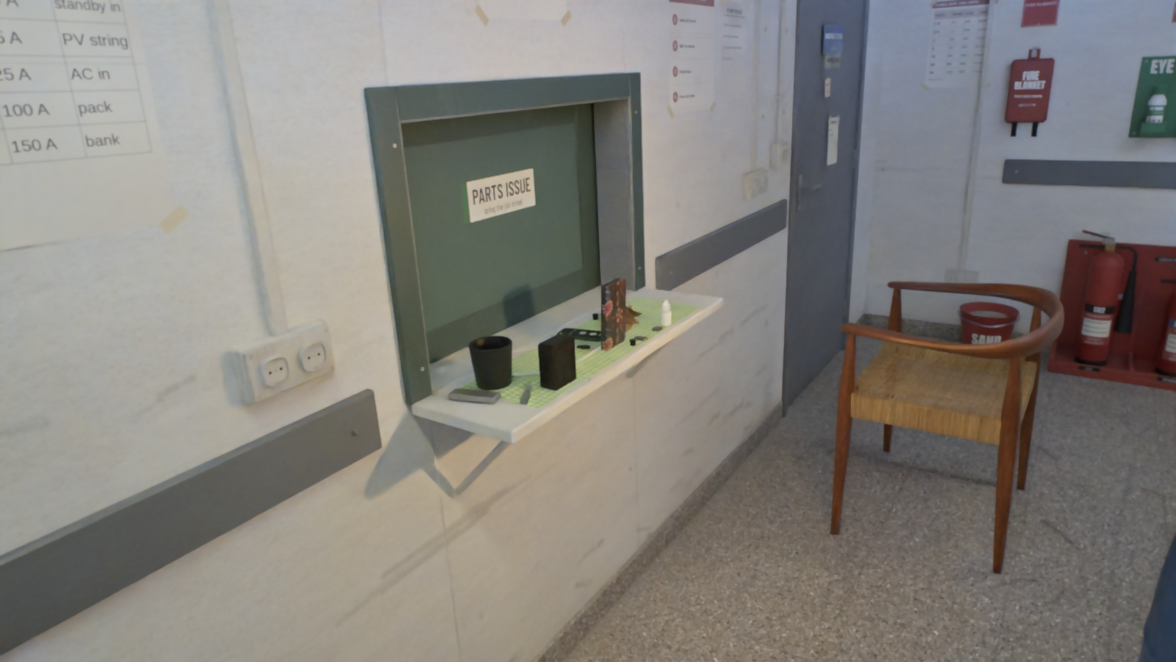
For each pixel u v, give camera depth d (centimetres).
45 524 95.9
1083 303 369.8
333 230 126.1
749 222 273.5
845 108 360.2
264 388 115.6
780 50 278.2
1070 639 205.1
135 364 102.4
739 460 300.8
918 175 410.7
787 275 321.2
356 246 130.5
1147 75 343.6
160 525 106.3
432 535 157.2
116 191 97.3
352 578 140.4
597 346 170.8
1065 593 222.5
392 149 132.1
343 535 137.1
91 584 99.6
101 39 93.4
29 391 92.3
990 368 259.3
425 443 151.6
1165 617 134.7
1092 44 352.2
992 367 259.7
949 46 384.7
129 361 101.7
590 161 205.5
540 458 186.4
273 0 111.6
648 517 242.1
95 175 94.9
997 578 230.3
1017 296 260.8
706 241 245.0
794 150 304.4
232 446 116.1
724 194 256.5
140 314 102.0
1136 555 237.5
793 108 299.6
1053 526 254.0
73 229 93.7
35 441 93.6
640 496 235.2
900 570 236.2
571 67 174.8
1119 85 351.0
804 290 346.3
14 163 87.7
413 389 144.5
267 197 115.2
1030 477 283.8
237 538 119.1
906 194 416.9
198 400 110.5
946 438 315.8
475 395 143.9
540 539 191.5
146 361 103.5
